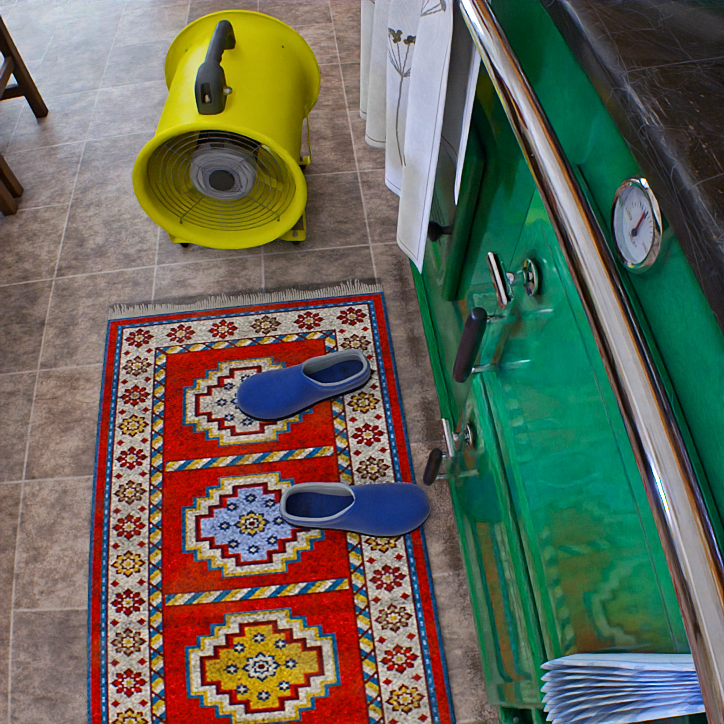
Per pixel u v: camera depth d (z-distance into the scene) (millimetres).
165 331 1308
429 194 701
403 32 653
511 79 394
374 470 1160
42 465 1147
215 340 1299
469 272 906
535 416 585
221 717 926
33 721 901
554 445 541
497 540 766
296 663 977
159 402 1221
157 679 952
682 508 245
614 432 411
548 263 513
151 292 1368
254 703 940
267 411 1176
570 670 449
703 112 348
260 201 1393
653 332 411
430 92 593
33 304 1345
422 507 1078
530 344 580
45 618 996
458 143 674
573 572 514
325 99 1738
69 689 936
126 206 1506
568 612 531
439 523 1115
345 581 1052
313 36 1921
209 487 1133
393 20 647
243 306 1346
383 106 862
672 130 336
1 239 1449
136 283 1380
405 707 944
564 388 506
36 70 1843
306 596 1036
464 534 969
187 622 1004
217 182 1225
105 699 928
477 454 835
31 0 2120
